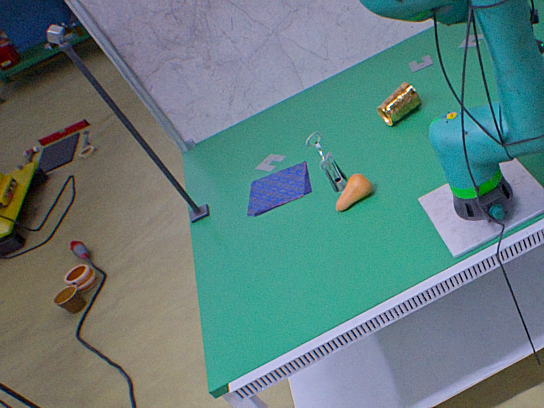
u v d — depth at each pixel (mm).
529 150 1450
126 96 5127
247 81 2340
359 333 1528
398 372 2046
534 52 1275
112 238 3670
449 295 2206
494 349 1991
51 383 2946
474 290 2186
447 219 1640
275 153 2173
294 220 1870
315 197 1917
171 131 2319
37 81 6115
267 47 2295
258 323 1612
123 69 2147
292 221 1869
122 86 5310
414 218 1705
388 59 2393
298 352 1504
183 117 2333
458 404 2191
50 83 5952
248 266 1787
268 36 2274
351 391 2052
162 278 3245
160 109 2288
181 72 2240
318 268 1686
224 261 1838
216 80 2298
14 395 1812
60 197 4244
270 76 2359
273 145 2215
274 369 1492
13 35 6320
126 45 2128
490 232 1557
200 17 2159
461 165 1487
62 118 5233
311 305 1597
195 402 2581
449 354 2032
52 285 3524
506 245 1533
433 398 1936
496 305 2110
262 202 1980
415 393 1970
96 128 4865
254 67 2319
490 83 2053
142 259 3423
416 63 2297
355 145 2049
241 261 1813
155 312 3070
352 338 1525
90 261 3510
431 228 1656
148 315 3070
